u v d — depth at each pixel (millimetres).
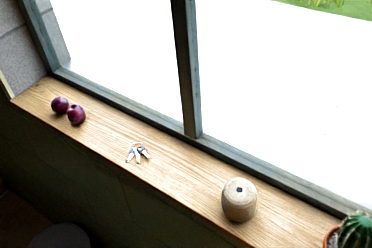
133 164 903
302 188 782
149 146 940
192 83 784
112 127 1004
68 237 1495
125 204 1092
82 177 1195
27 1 1027
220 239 826
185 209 846
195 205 802
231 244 806
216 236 830
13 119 1272
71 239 1488
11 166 1801
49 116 1062
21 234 2029
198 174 861
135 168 893
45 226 2048
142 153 917
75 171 1202
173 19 698
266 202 791
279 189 814
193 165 882
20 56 1114
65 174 1298
